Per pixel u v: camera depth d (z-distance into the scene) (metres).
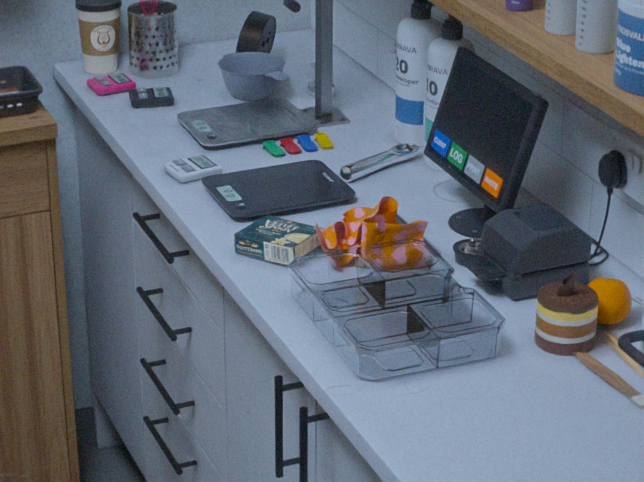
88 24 3.271
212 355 2.806
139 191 3.067
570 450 2.082
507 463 2.056
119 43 3.431
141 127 3.062
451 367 2.272
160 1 3.331
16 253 3.176
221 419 2.820
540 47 2.312
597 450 2.082
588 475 2.031
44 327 3.263
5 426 3.317
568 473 2.035
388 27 3.220
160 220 2.967
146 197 3.029
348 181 2.831
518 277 2.427
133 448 3.450
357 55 3.382
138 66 3.297
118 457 3.747
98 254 3.449
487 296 2.462
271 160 2.923
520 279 2.431
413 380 2.240
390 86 3.257
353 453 2.267
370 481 2.225
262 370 2.572
